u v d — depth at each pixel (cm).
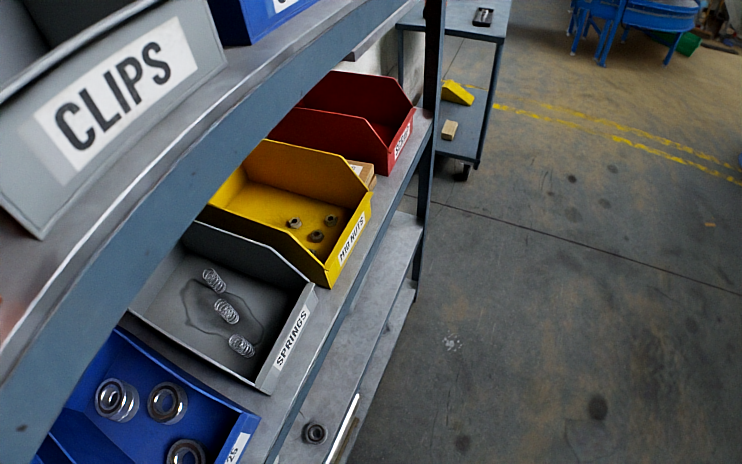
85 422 31.7
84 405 34.2
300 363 38.5
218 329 41.2
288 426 36.3
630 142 186.9
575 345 116.5
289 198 54.3
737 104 220.9
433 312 131.1
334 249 41.5
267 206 53.6
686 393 97.1
